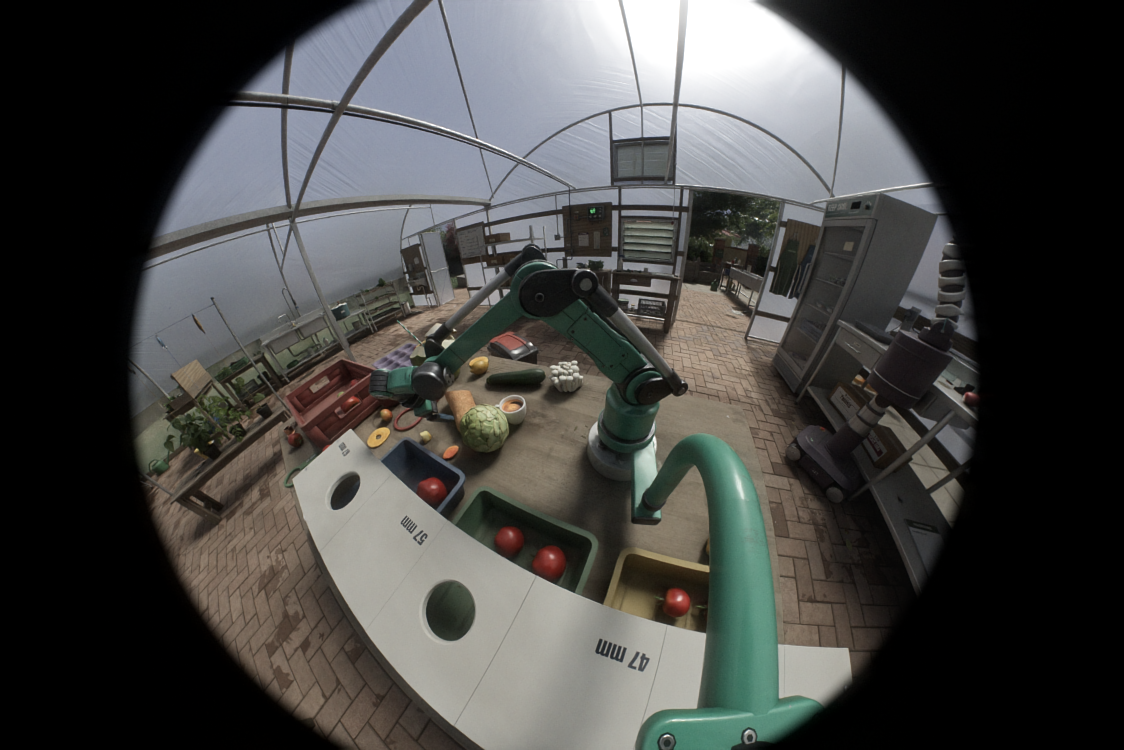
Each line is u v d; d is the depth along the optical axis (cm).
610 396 34.2
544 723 5.9
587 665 9.4
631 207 231.4
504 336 177.7
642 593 21.7
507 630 11.8
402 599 12.9
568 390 60.5
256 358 202.1
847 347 86.6
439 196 221.6
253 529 67.3
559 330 24.1
